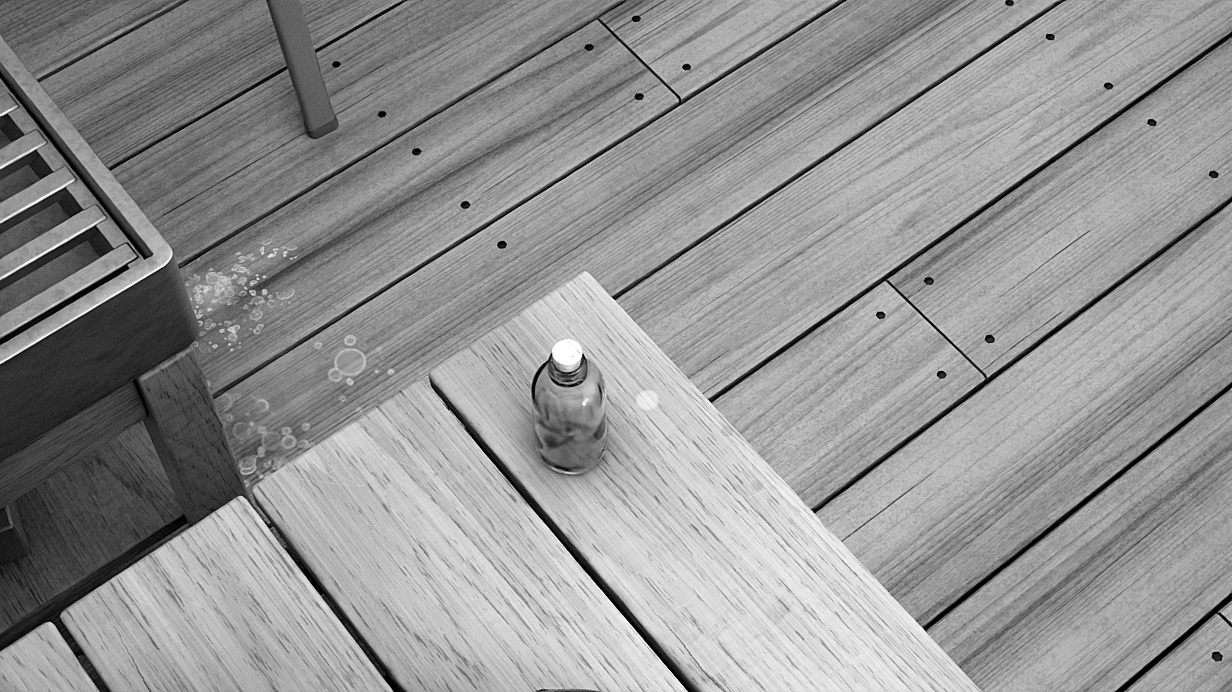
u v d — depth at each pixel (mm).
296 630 989
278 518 1024
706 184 1885
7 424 1214
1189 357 1779
